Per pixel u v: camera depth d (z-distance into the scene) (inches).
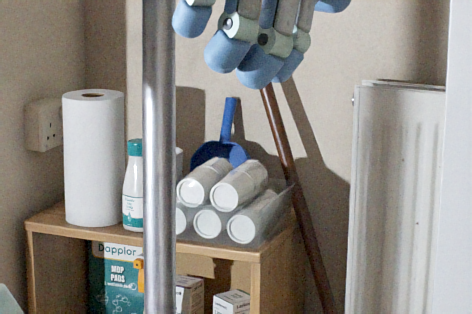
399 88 72.94
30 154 78.54
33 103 77.68
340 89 78.44
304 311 83.55
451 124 58.93
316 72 78.78
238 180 71.96
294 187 77.33
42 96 79.36
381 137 73.96
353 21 76.93
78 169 74.66
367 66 77.34
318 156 80.22
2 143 74.69
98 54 84.63
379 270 76.42
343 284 81.88
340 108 78.77
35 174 79.52
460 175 59.52
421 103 72.36
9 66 74.53
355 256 76.56
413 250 75.18
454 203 59.97
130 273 83.93
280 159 77.57
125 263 83.85
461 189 59.71
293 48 17.26
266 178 75.67
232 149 81.18
